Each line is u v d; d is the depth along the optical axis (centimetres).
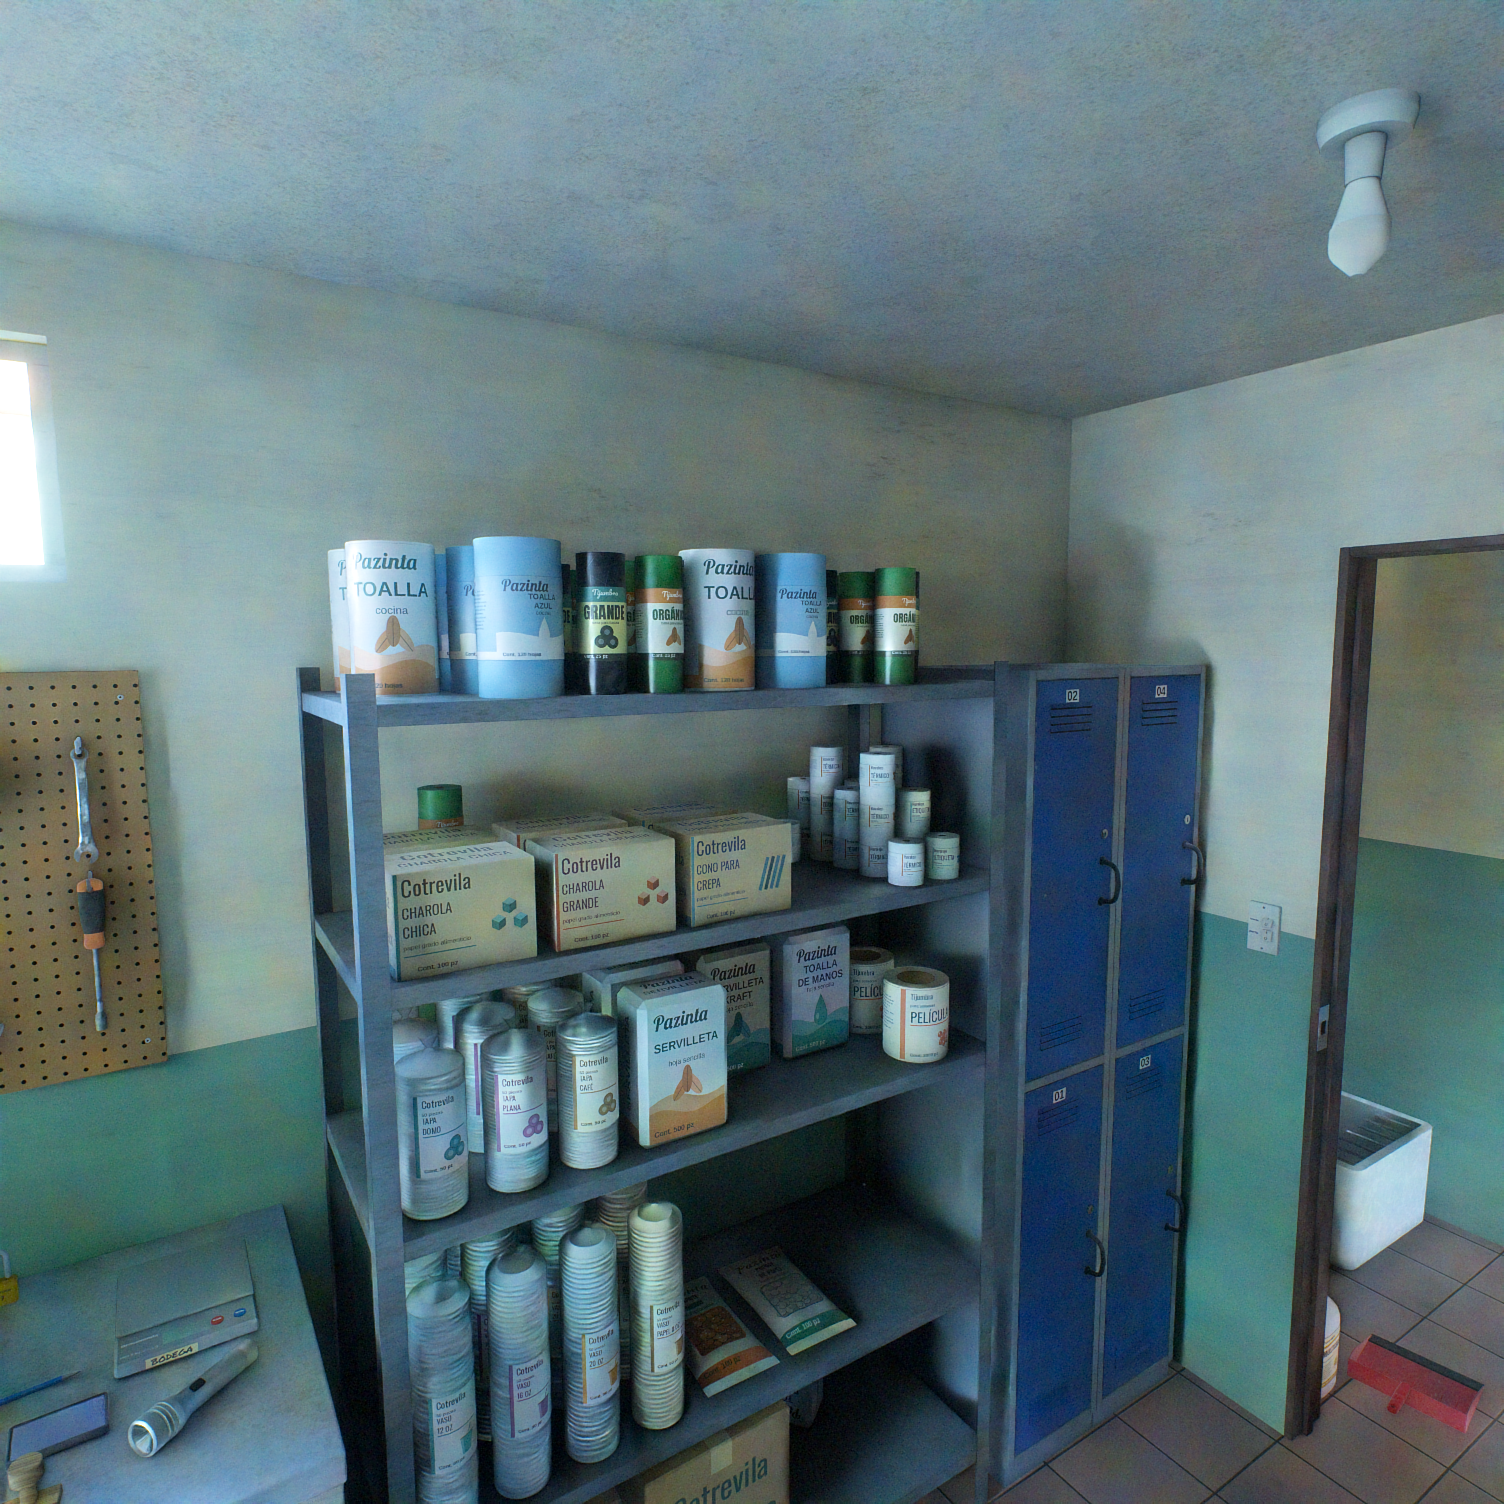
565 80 100.5
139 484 143.7
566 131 110.4
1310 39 94.3
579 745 186.1
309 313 153.9
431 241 140.3
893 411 220.7
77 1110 146.8
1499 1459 215.5
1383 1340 252.1
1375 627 310.0
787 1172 224.4
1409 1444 219.7
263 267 149.5
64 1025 142.9
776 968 185.2
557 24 91.4
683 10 89.5
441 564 155.6
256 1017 159.3
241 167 118.3
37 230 134.5
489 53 95.8
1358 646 201.4
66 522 139.4
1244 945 222.7
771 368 201.8
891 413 220.4
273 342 151.5
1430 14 90.6
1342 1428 224.3
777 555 158.2
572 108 105.7
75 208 129.1
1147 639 239.0
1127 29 92.6
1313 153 116.3
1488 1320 259.6
